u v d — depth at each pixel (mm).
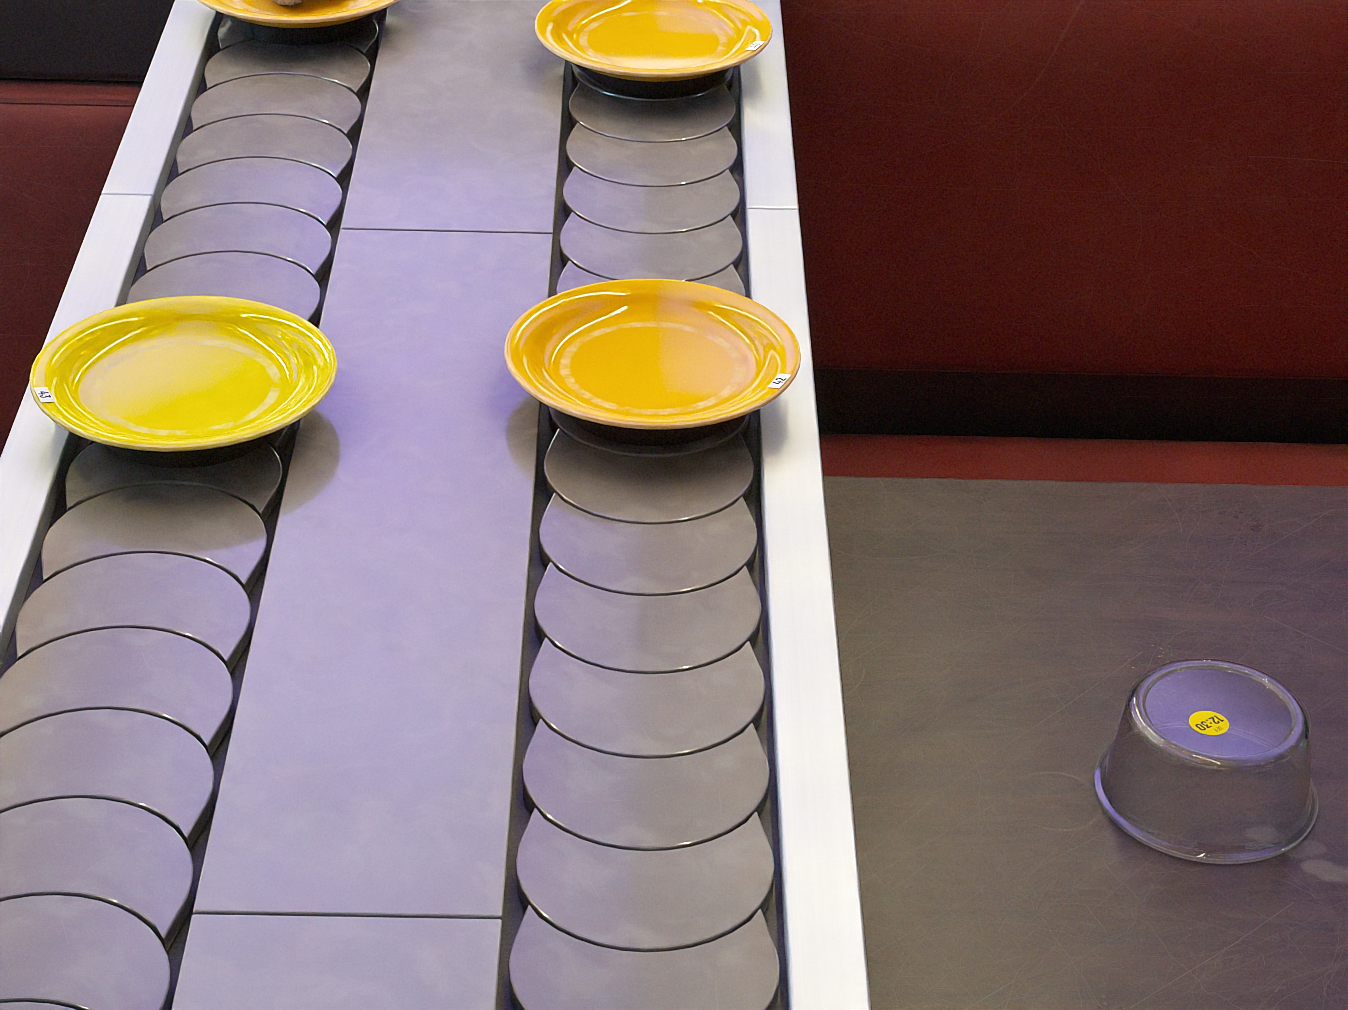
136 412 1353
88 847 1107
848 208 2378
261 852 1101
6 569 1264
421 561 1277
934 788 1648
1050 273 2413
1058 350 2461
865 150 2348
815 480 1345
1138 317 2438
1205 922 1553
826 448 2512
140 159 1623
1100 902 1565
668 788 1148
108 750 1160
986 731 1696
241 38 1784
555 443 1376
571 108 1708
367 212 1573
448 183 1607
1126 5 2285
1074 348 2459
